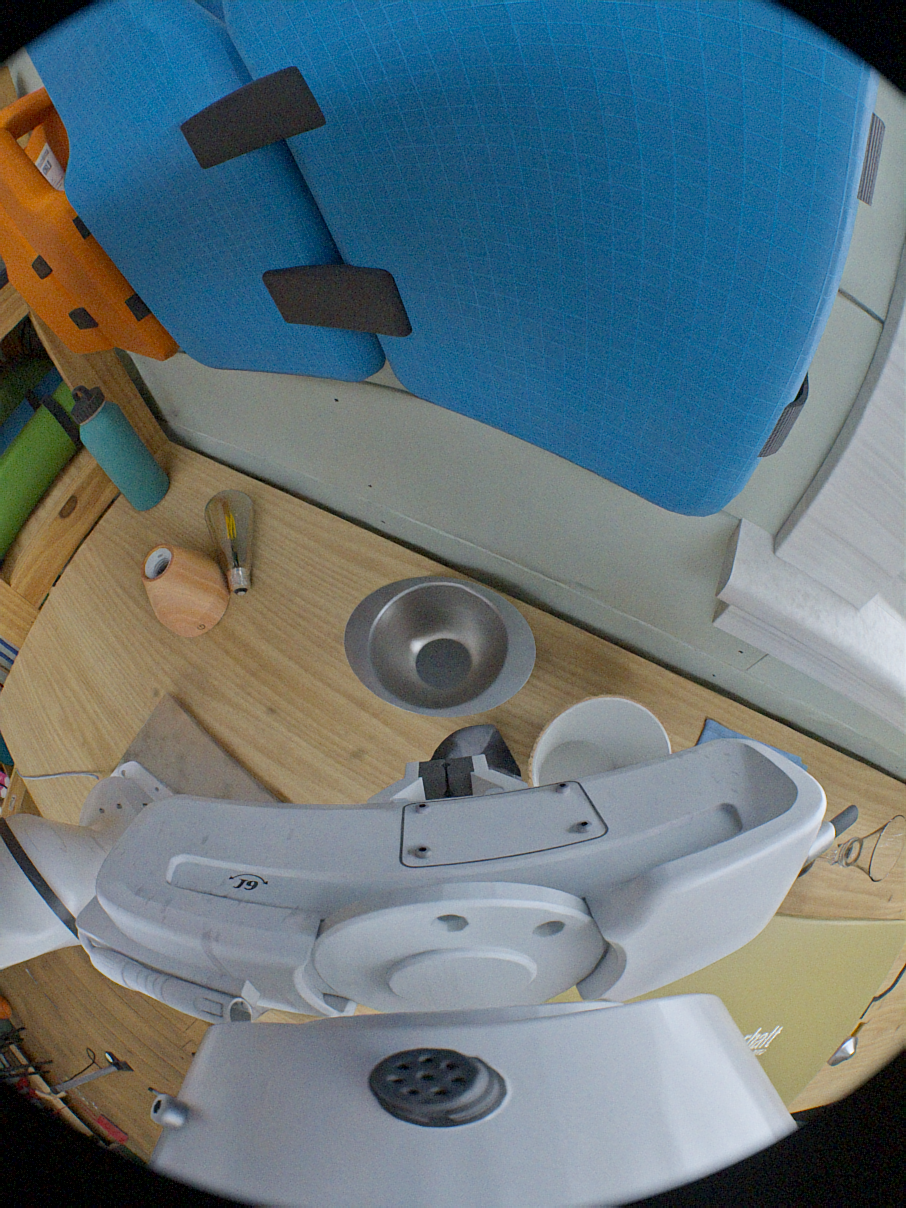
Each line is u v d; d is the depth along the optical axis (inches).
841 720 12.09
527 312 4.50
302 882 3.36
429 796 6.15
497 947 2.41
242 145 2.83
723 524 10.10
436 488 16.58
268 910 2.75
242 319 7.44
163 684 17.78
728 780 3.77
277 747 16.09
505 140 2.22
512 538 16.60
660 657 17.43
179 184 3.64
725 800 3.44
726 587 8.94
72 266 6.36
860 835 9.25
